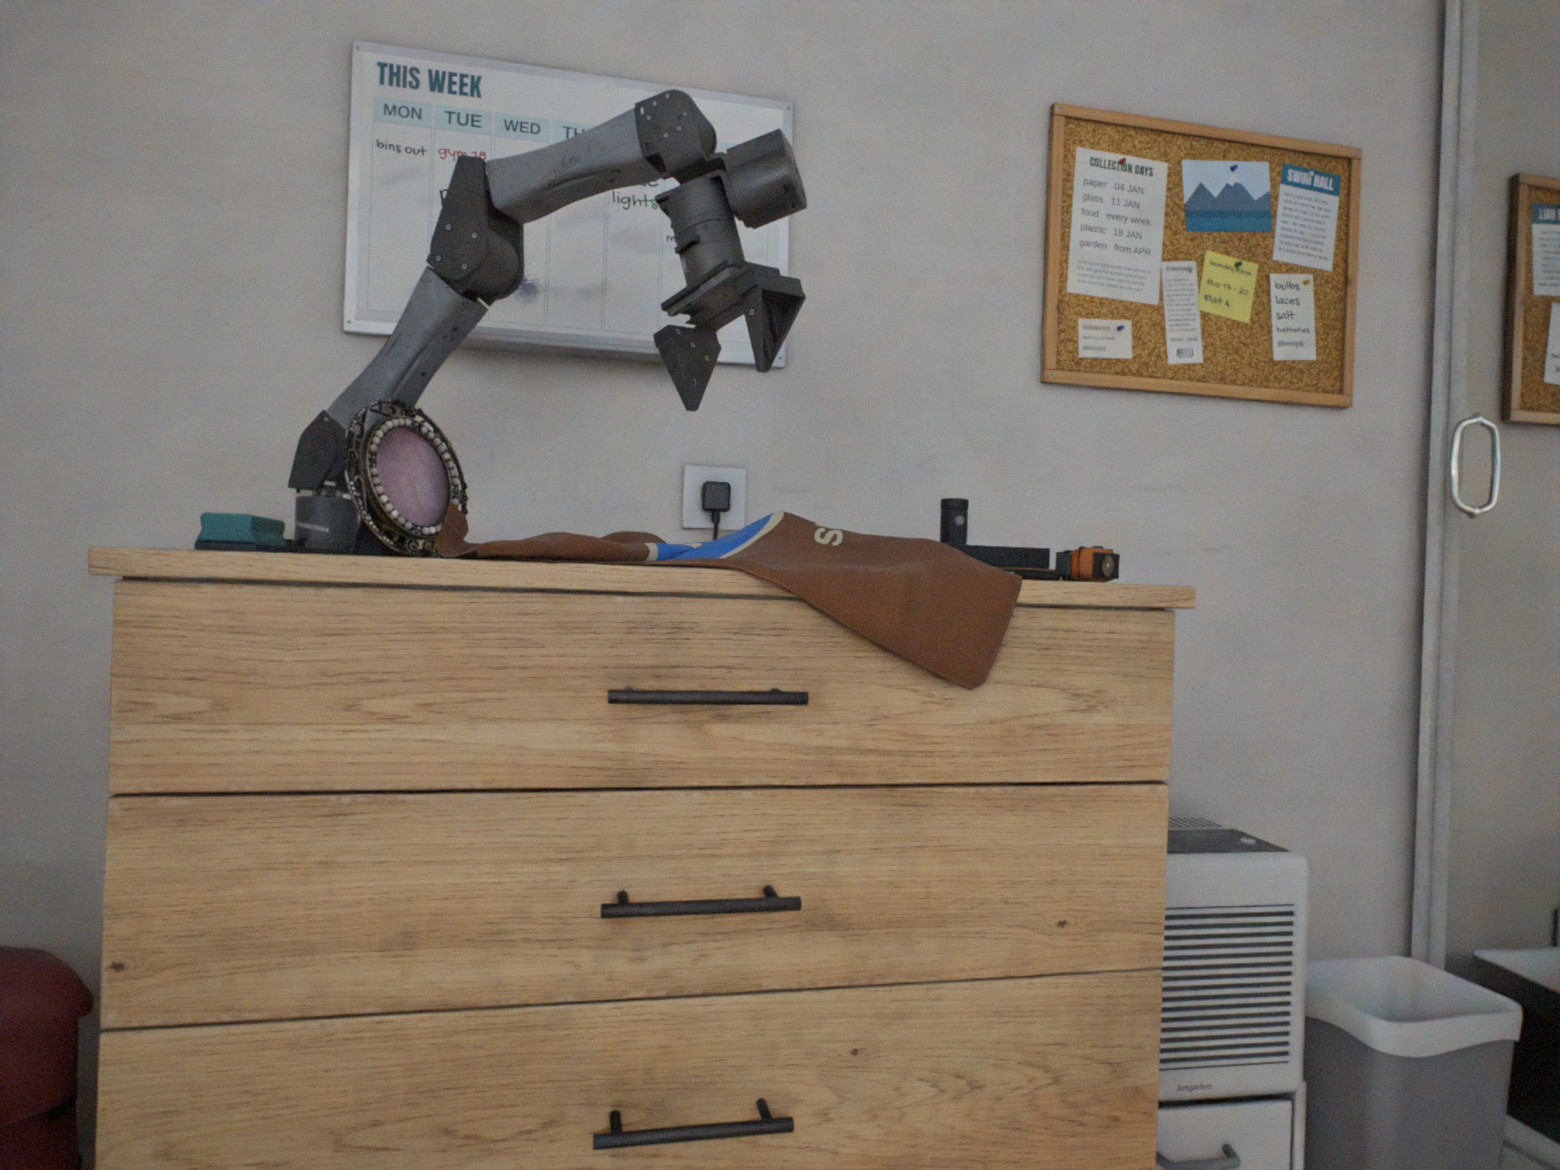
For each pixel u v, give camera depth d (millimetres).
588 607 831
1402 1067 1262
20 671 1143
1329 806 1530
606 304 1270
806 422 1342
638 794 842
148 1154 764
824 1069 881
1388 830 1554
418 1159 807
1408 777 1561
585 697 832
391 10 1222
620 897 823
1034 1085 925
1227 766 1490
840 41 1346
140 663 759
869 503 1363
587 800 833
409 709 801
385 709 797
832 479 1351
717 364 1315
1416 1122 1273
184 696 766
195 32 1175
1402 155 1545
